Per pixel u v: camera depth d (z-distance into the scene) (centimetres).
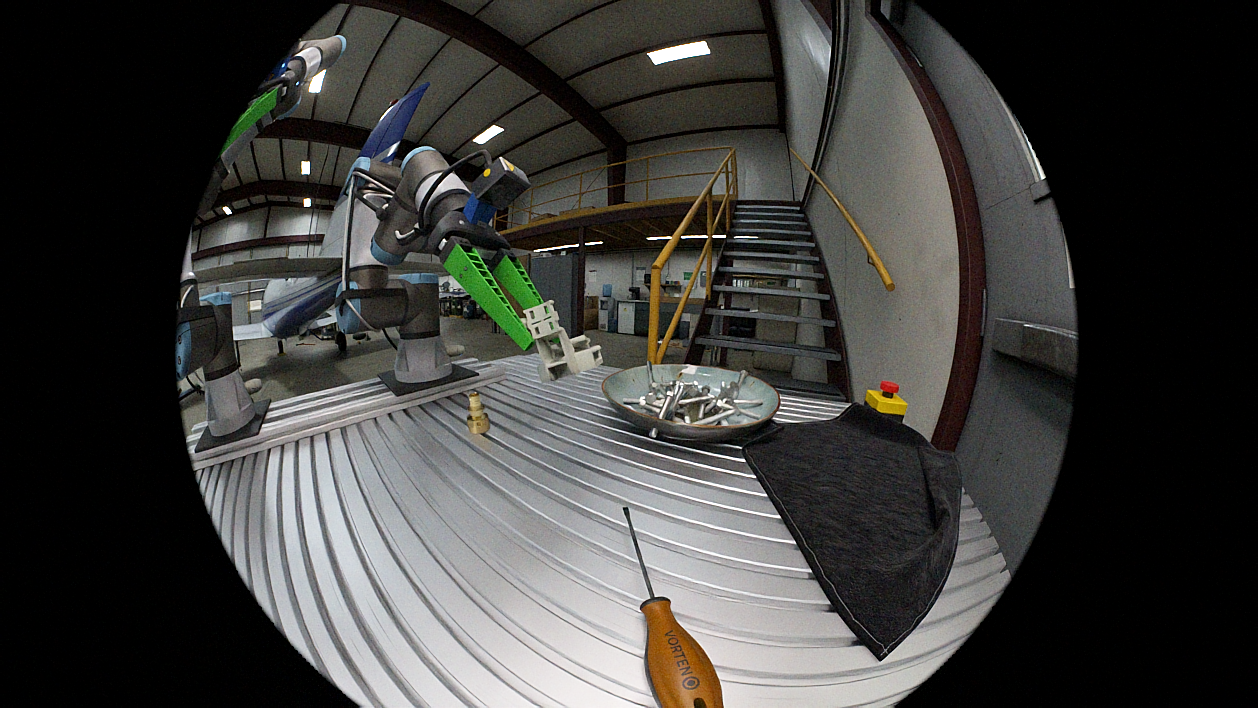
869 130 60.0
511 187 21.4
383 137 92.1
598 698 5.2
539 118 607.6
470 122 567.4
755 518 20.8
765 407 40.1
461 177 811.5
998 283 16.9
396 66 226.2
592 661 7.9
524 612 10.8
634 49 349.1
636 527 20.0
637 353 478.3
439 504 19.1
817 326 214.5
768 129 545.8
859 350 105.5
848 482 21.8
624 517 21.2
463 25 184.4
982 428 20.4
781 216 289.0
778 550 15.8
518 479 26.9
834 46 42.5
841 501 19.2
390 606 7.5
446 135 602.6
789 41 170.2
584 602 12.4
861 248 102.2
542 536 18.1
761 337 382.6
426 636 6.3
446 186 21.0
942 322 38.6
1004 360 15.8
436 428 32.9
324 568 6.0
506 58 307.0
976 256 22.5
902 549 10.2
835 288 157.1
